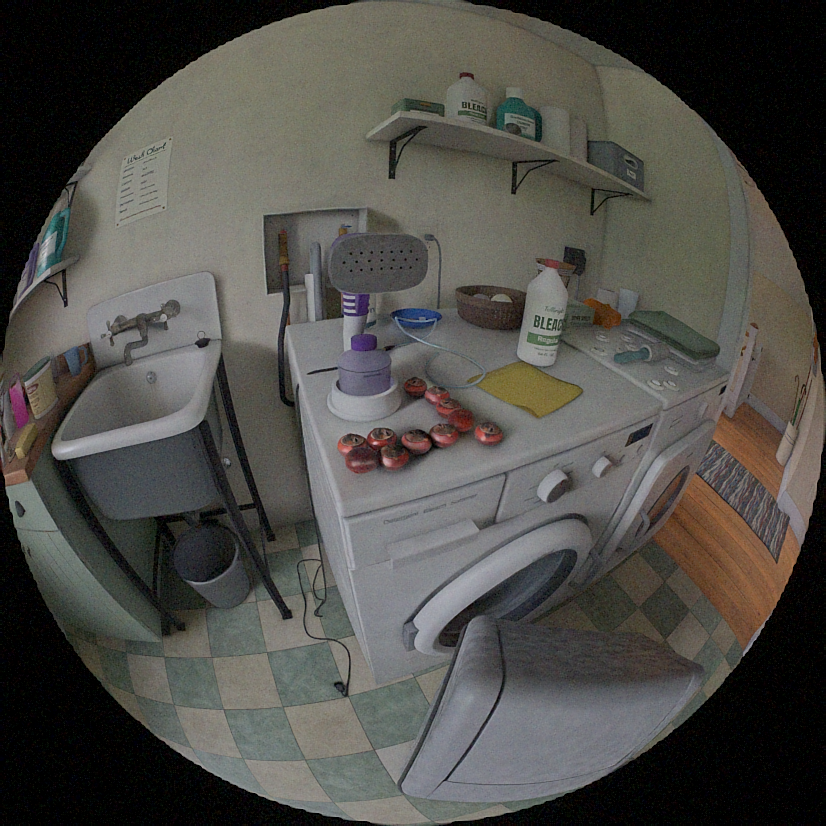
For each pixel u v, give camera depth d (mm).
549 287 635
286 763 520
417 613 630
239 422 1130
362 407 505
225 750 480
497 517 521
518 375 663
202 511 1234
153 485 618
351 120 759
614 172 881
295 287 947
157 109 415
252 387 1091
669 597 1028
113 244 635
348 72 641
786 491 1181
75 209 449
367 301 473
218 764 380
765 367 2346
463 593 557
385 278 389
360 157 843
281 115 668
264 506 1350
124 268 698
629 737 168
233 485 1240
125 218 613
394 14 462
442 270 1151
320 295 924
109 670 514
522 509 537
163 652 769
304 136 740
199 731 514
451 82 758
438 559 522
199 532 1090
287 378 1130
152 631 725
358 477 416
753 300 2304
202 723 558
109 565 637
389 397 518
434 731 256
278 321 1022
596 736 188
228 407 1036
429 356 740
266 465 1260
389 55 631
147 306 780
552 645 368
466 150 925
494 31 591
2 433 293
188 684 692
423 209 1010
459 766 216
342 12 385
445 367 694
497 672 268
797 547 742
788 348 1850
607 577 1195
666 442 743
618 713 192
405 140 832
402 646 695
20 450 308
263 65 508
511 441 488
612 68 640
